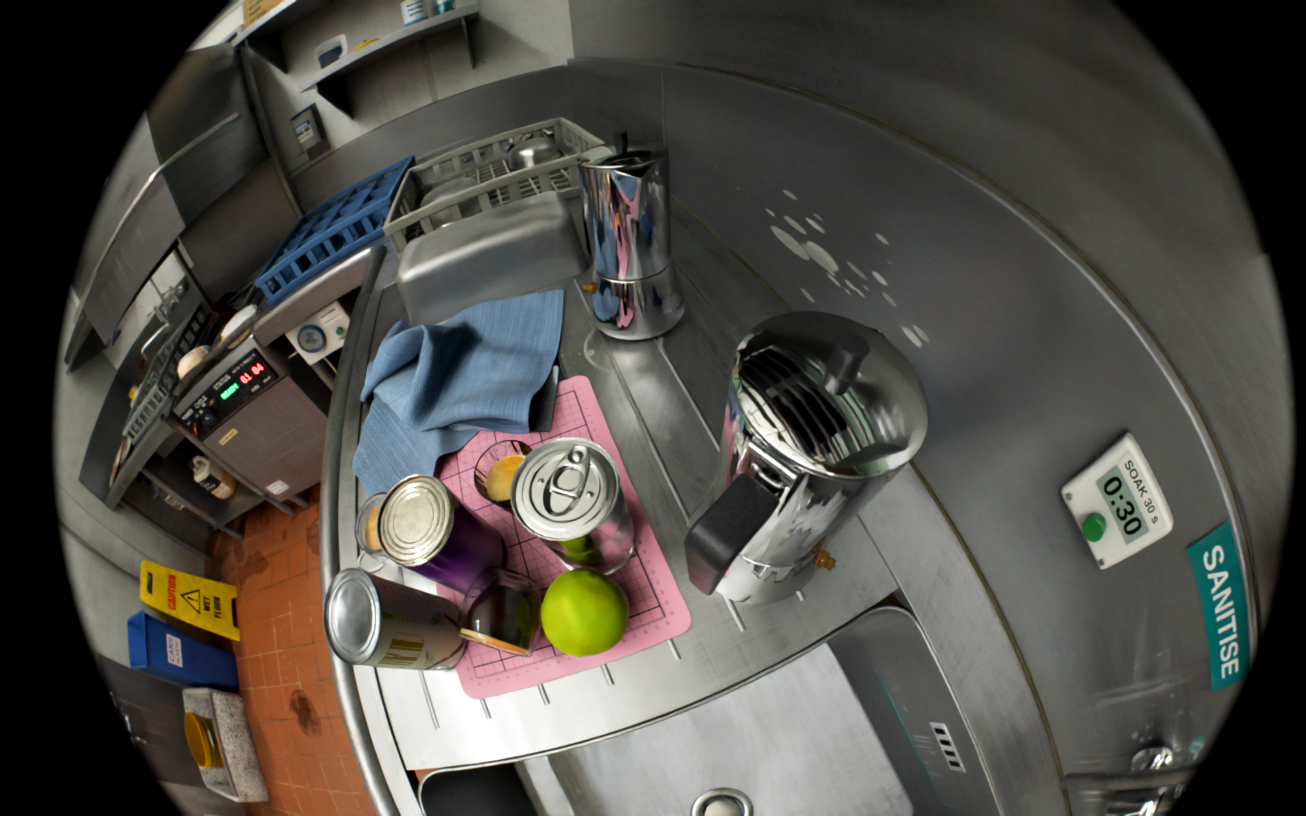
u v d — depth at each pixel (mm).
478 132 1044
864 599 317
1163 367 97
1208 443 67
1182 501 89
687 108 497
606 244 379
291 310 651
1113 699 124
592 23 687
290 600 1022
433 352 396
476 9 518
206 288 718
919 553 332
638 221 355
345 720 222
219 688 616
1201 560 65
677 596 322
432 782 226
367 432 409
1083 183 119
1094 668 158
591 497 257
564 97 1070
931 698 285
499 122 1049
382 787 194
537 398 433
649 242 381
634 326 458
